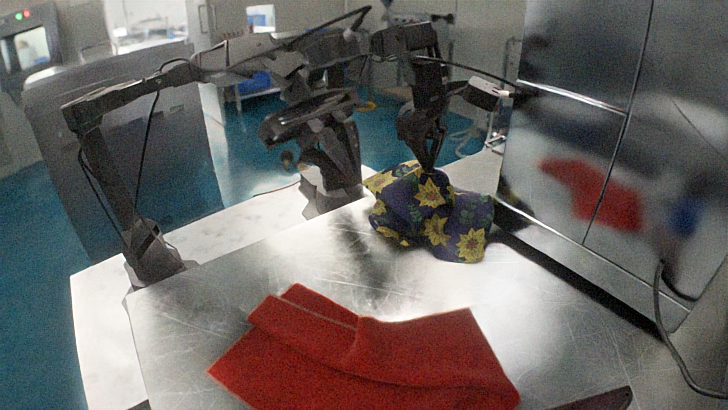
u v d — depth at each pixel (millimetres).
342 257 513
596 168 385
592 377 327
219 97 3049
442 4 3135
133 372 518
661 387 298
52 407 853
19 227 1764
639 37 286
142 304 417
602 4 303
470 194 560
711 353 319
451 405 304
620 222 378
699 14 223
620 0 285
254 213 957
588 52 341
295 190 1063
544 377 336
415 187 549
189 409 302
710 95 244
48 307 1242
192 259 788
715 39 219
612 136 355
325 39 328
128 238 563
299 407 314
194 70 412
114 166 535
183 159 1523
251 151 2671
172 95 1361
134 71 1169
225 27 3523
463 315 415
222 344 376
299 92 398
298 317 408
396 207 541
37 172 2506
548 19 364
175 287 449
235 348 370
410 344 377
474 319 409
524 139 460
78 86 1020
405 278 476
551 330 390
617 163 360
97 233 1306
